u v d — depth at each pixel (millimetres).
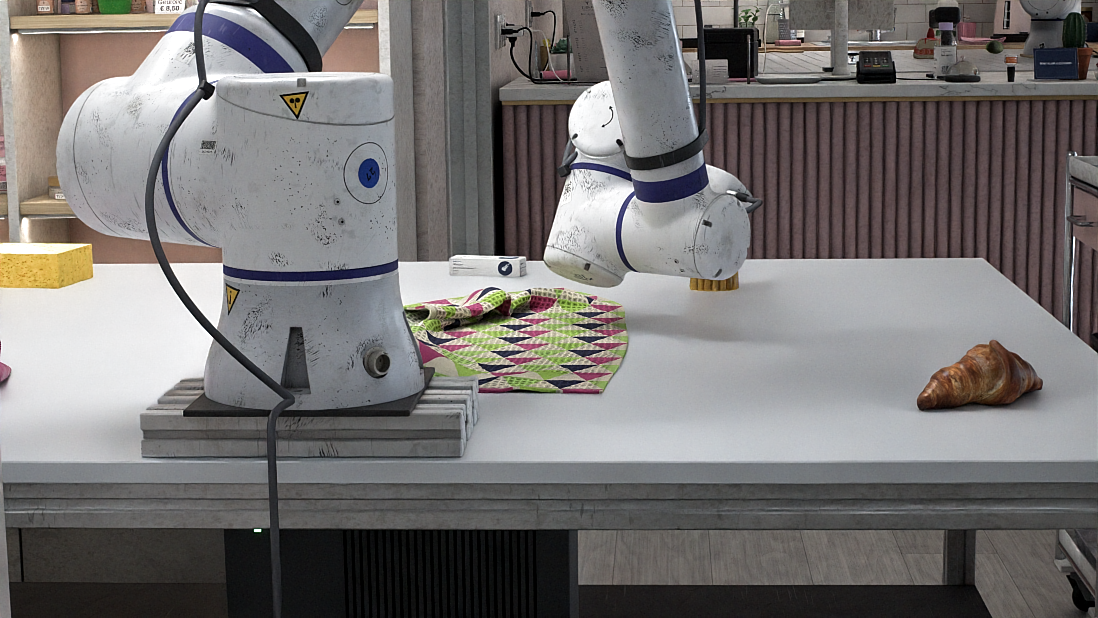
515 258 2841
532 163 4772
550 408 1938
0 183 3364
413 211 3430
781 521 1727
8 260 2797
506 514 1740
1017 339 2278
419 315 2397
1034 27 6359
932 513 1718
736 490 1725
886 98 4696
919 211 4735
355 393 1729
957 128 4698
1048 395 1963
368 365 1736
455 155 4675
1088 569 3333
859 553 4001
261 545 2523
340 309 1734
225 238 1763
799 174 4738
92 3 3243
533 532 2500
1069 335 2299
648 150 2232
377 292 1758
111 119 1857
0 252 2807
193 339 2358
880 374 2084
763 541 4099
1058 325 2368
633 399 1975
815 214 4754
